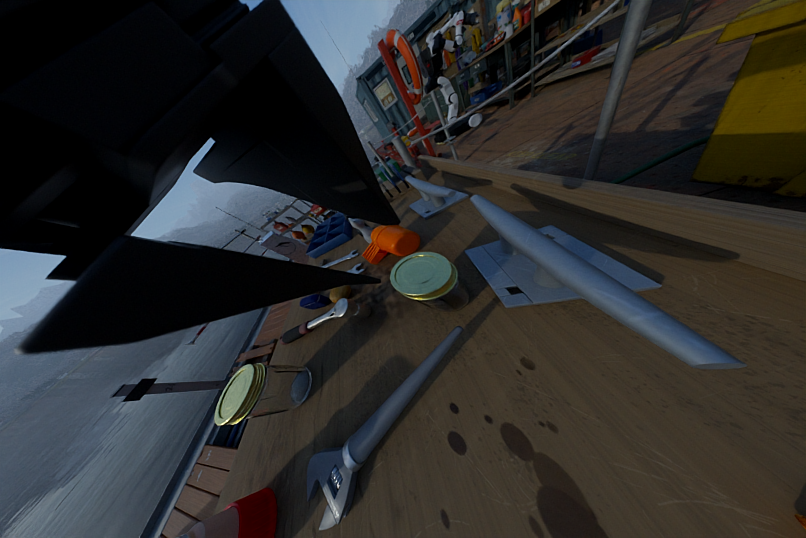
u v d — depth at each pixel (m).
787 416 0.086
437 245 0.313
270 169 0.070
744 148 0.519
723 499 0.082
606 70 1.692
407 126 5.968
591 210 0.193
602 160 1.028
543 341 0.152
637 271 0.149
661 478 0.091
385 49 1.596
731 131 0.517
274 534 0.164
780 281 0.110
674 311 0.125
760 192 0.595
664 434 0.098
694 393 0.102
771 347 0.098
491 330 0.179
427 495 0.130
